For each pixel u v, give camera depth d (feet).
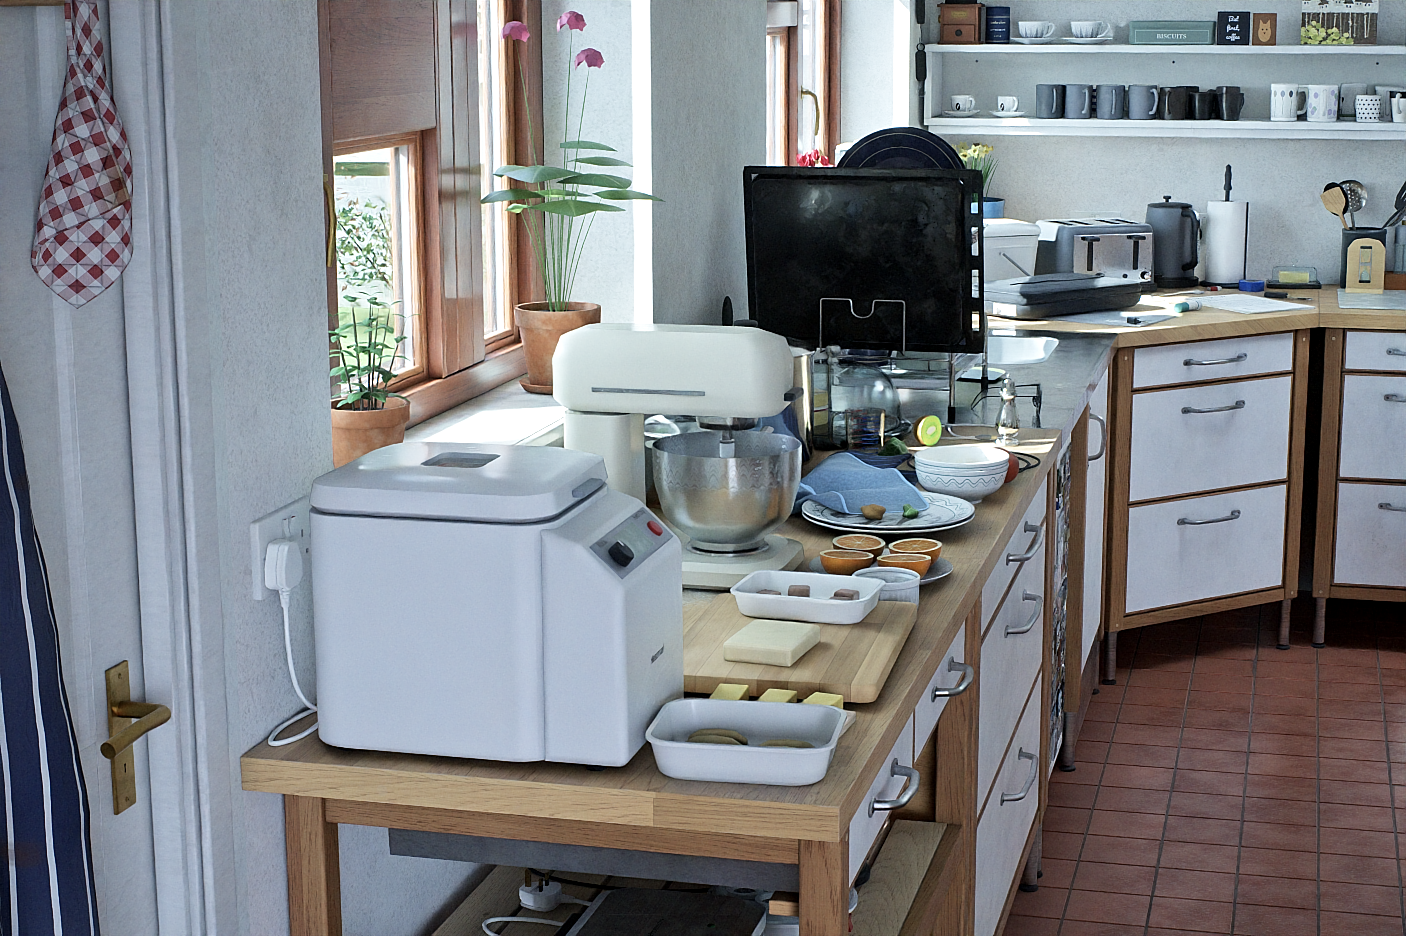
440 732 7.944
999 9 21.372
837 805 7.548
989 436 13.787
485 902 10.018
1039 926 14.083
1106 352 17.309
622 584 7.728
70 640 7.266
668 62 13.072
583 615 7.739
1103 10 21.530
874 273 14.462
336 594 7.940
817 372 16.450
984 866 11.907
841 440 13.525
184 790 7.750
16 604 6.106
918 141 14.730
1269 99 21.283
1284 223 21.495
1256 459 19.498
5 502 6.056
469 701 7.893
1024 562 13.042
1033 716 13.925
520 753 7.887
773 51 19.216
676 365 10.278
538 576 7.777
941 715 10.121
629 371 10.339
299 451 8.456
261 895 8.307
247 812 8.164
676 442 10.754
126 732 7.192
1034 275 21.196
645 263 12.943
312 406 8.549
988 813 11.964
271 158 8.108
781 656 8.776
